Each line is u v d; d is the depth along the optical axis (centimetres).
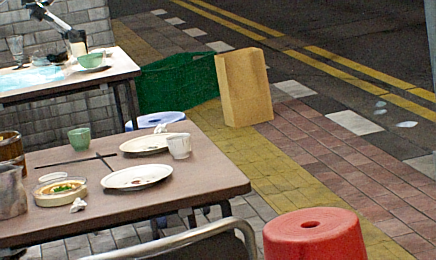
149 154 284.9
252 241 195.1
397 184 468.0
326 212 306.3
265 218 452.1
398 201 445.1
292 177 506.3
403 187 462.4
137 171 264.4
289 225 300.6
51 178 272.5
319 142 561.7
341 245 287.7
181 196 241.2
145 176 261.9
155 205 239.3
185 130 305.7
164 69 686.1
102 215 237.3
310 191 479.8
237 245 194.1
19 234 233.9
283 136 585.9
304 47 860.7
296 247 286.9
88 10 624.4
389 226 417.4
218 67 624.9
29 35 620.0
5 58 619.6
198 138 293.5
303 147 556.3
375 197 455.7
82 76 432.2
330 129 584.3
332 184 484.1
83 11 624.0
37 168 289.7
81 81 421.4
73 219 237.6
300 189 484.1
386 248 395.2
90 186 262.8
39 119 630.8
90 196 253.9
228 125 633.8
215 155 272.2
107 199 248.9
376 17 952.8
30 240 234.7
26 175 283.1
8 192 245.7
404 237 403.0
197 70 707.3
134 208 238.5
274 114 642.9
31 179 279.5
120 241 454.6
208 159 269.4
